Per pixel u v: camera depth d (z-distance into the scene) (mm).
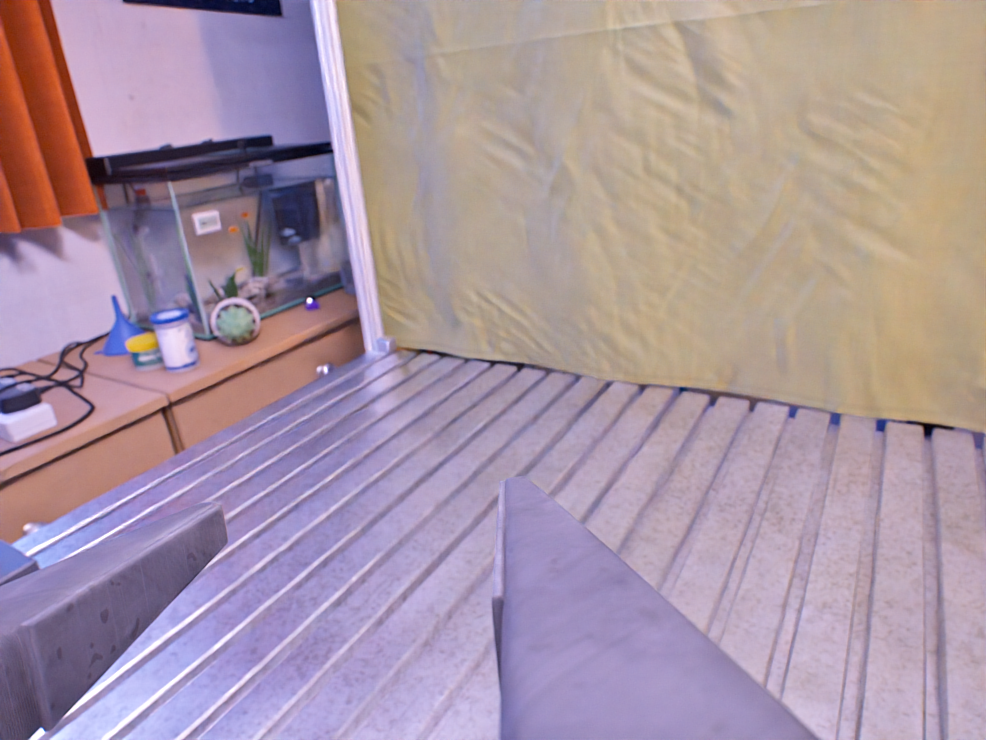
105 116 1260
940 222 522
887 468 523
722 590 418
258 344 1156
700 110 589
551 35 624
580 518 502
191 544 108
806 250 582
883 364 580
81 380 1046
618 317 699
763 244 603
